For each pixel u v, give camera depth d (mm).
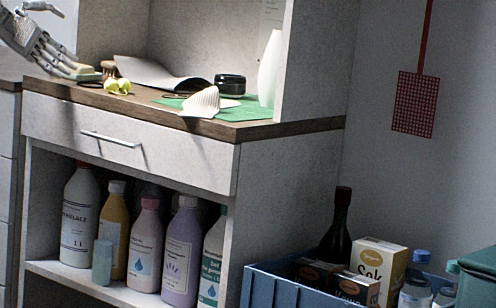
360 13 2177
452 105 2073
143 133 2100
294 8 2002
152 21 2527
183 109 2075
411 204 2158
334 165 2236
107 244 2274
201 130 2003
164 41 2511
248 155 1997
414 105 2083
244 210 2027
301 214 2182
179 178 2055
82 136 2210
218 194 2023
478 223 2070
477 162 2055
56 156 2408
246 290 2008
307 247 2229
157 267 2276
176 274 2201
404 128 2104
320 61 2108
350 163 2237
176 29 2483
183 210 2192
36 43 2176
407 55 2121
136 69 2415
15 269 2443
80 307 2582
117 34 2467
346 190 2103
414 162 2142
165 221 2581
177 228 2189
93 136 2141
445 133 2090
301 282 2089
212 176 2002
